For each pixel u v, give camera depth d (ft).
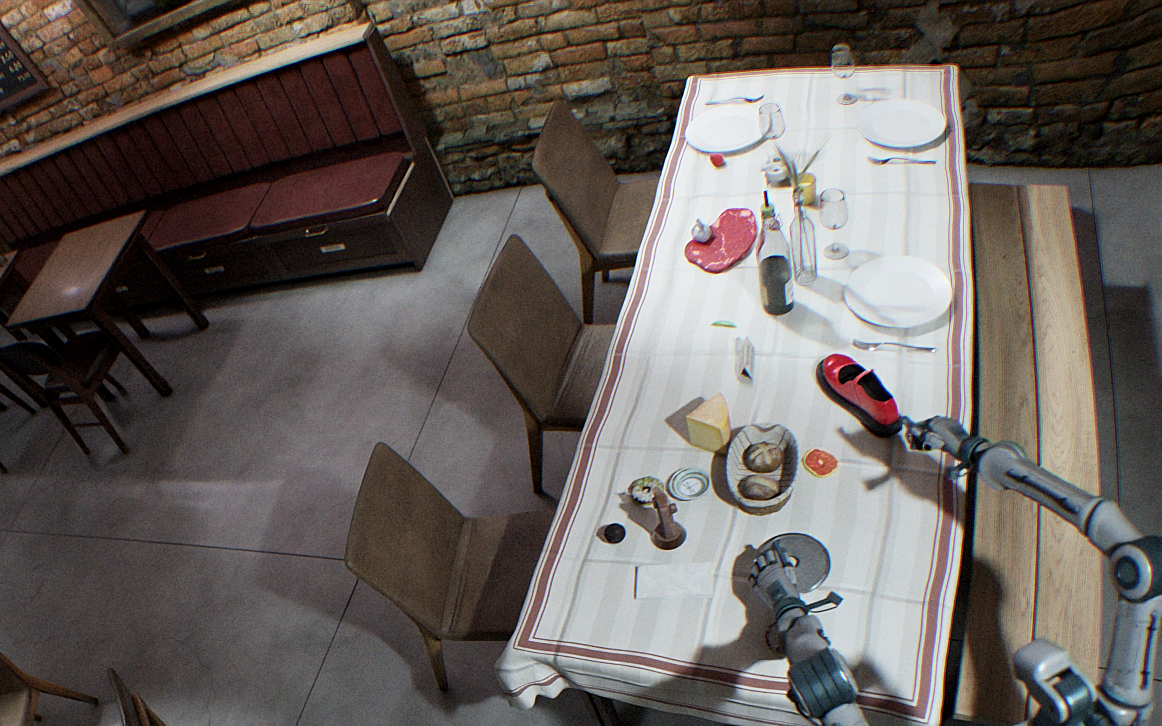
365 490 7.485
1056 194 5.964
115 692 8.137
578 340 8.455
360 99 11.290
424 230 12.378
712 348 6.434
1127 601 3.193
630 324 6.969
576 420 8.081
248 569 11.838
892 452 5.298
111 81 13.228
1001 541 5.478
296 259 13.348
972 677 5.305
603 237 8.817
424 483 7.891
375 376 12.084
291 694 10.529
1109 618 5.888
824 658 3.826
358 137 11.901
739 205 6.833
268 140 12.662
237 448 13.083
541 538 7.736
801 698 3.887
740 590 5.576
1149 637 3.124
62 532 14.745
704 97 7.601
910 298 5.570
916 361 5.408
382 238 12.157
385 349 12.215
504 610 7.665
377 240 12.238
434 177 12.306
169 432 14.256
